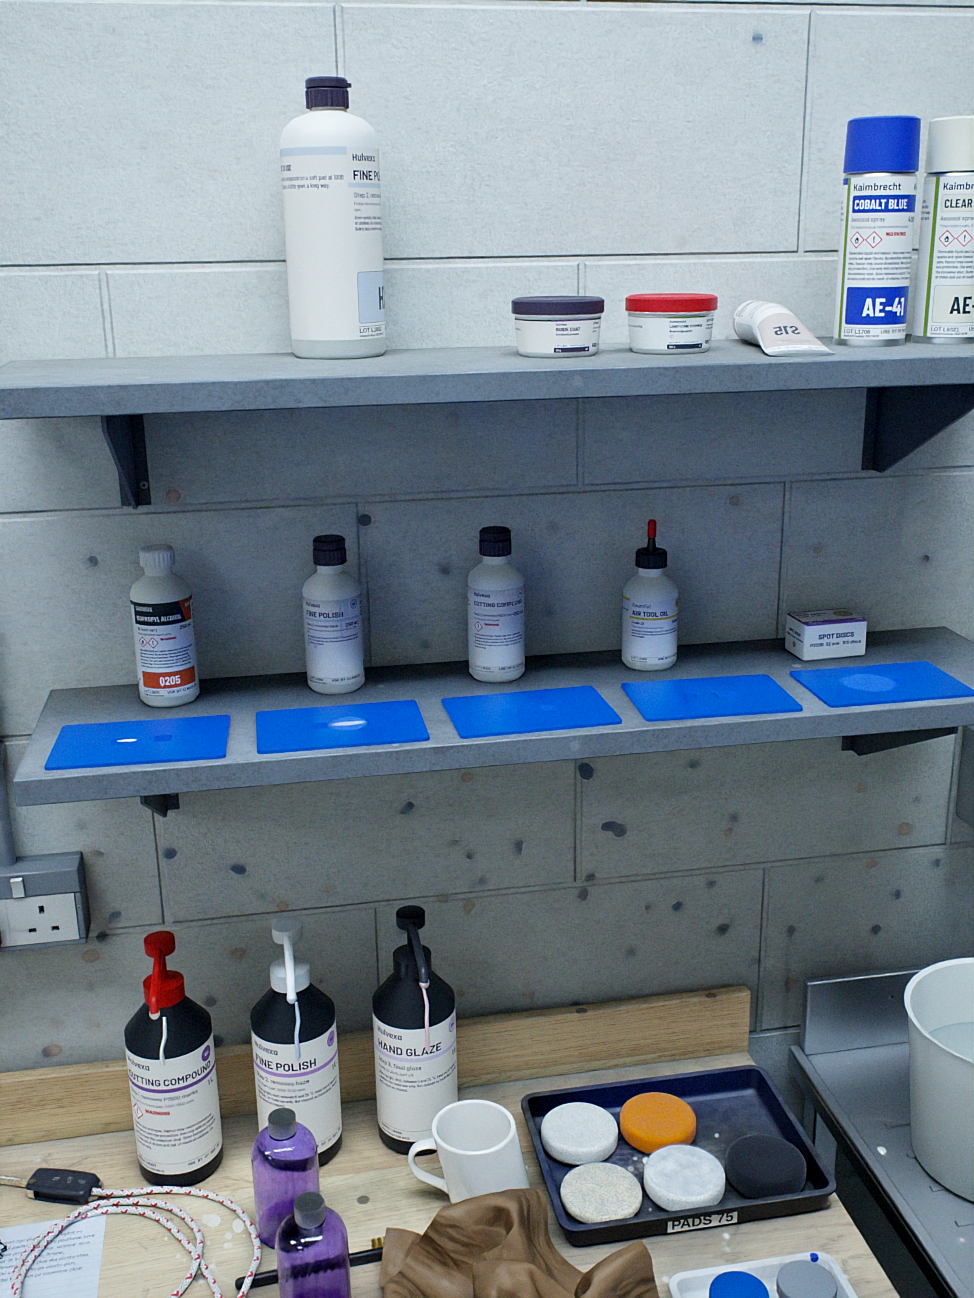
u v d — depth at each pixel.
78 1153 1.383
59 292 1.189
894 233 1.178
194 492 1.263
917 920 1.567
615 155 1.243
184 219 1.190
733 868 1.499
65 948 1.377
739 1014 1.519
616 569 1.366
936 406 1.245
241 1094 1.429
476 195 1.231
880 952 1.571
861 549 1.411
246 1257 1.239
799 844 1.505
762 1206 1.266
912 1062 1.337
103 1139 1.404
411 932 1.303
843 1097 1.467
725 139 1.258
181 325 1.216
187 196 1.185
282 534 1.291
